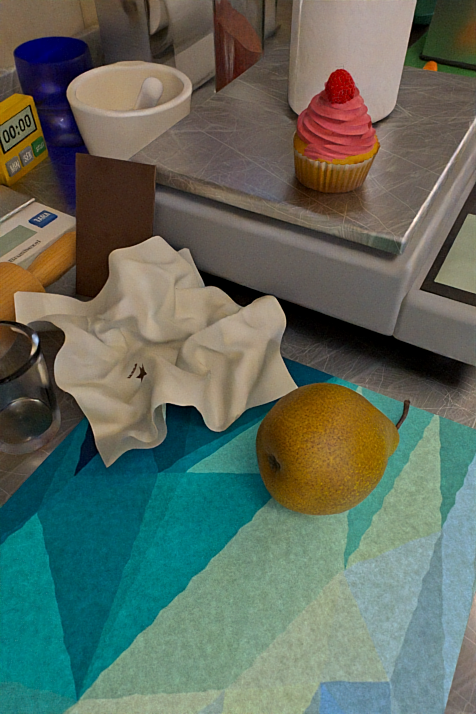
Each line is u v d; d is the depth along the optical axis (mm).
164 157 468
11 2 703
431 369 448
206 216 460
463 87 551
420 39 887
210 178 445
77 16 798
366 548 346
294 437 315
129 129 561
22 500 370
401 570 337
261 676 300
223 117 516
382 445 329
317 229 418
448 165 455
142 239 475
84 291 508
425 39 887
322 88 479
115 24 731
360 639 311
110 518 360
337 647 309
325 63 464
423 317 418
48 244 533
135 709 290
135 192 463
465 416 417
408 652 307
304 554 343
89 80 616
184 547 347
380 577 334
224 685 297
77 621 319
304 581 332
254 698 293
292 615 320
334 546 347
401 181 439
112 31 740
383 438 334
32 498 370
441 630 314
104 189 469
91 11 817
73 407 426
